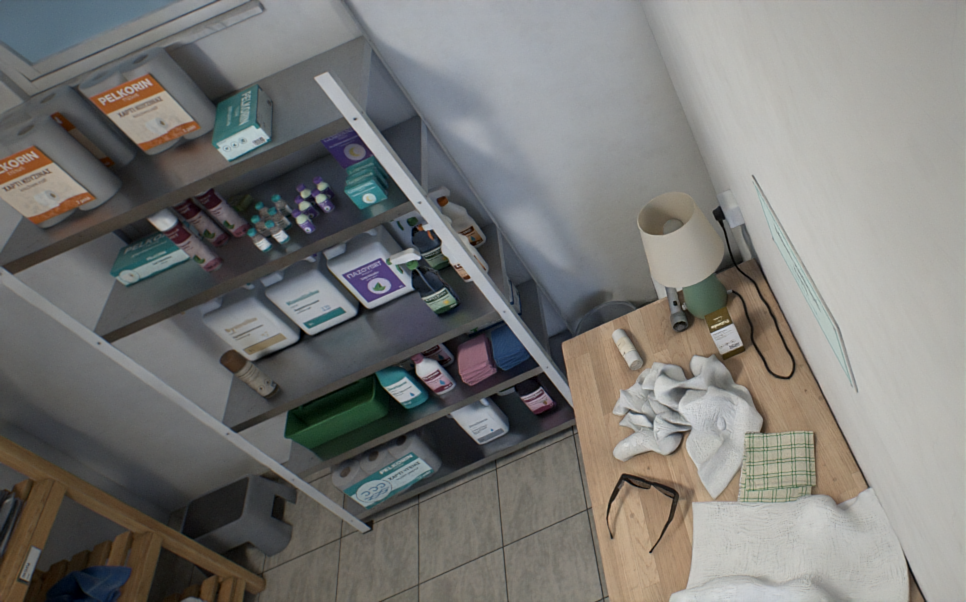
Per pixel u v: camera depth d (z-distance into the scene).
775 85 0.673
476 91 2.481
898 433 0.852
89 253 2.450
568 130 2.666
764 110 0.802
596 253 3.048
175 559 3.180
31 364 2.638
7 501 2.215
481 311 2.492
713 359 1.895
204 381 2.892
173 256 2.244
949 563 0.899
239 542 2.971
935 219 0.386
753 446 1.753
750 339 1.997
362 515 2.924
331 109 1.980
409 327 2.542
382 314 2.628
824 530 1.567
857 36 0.383
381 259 2.534
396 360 2.487
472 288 2.584
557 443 3.016
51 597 2.389
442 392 2.729
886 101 0.382
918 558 1.252
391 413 2.745
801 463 1.703
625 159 2.809
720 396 1.811
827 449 1.725
